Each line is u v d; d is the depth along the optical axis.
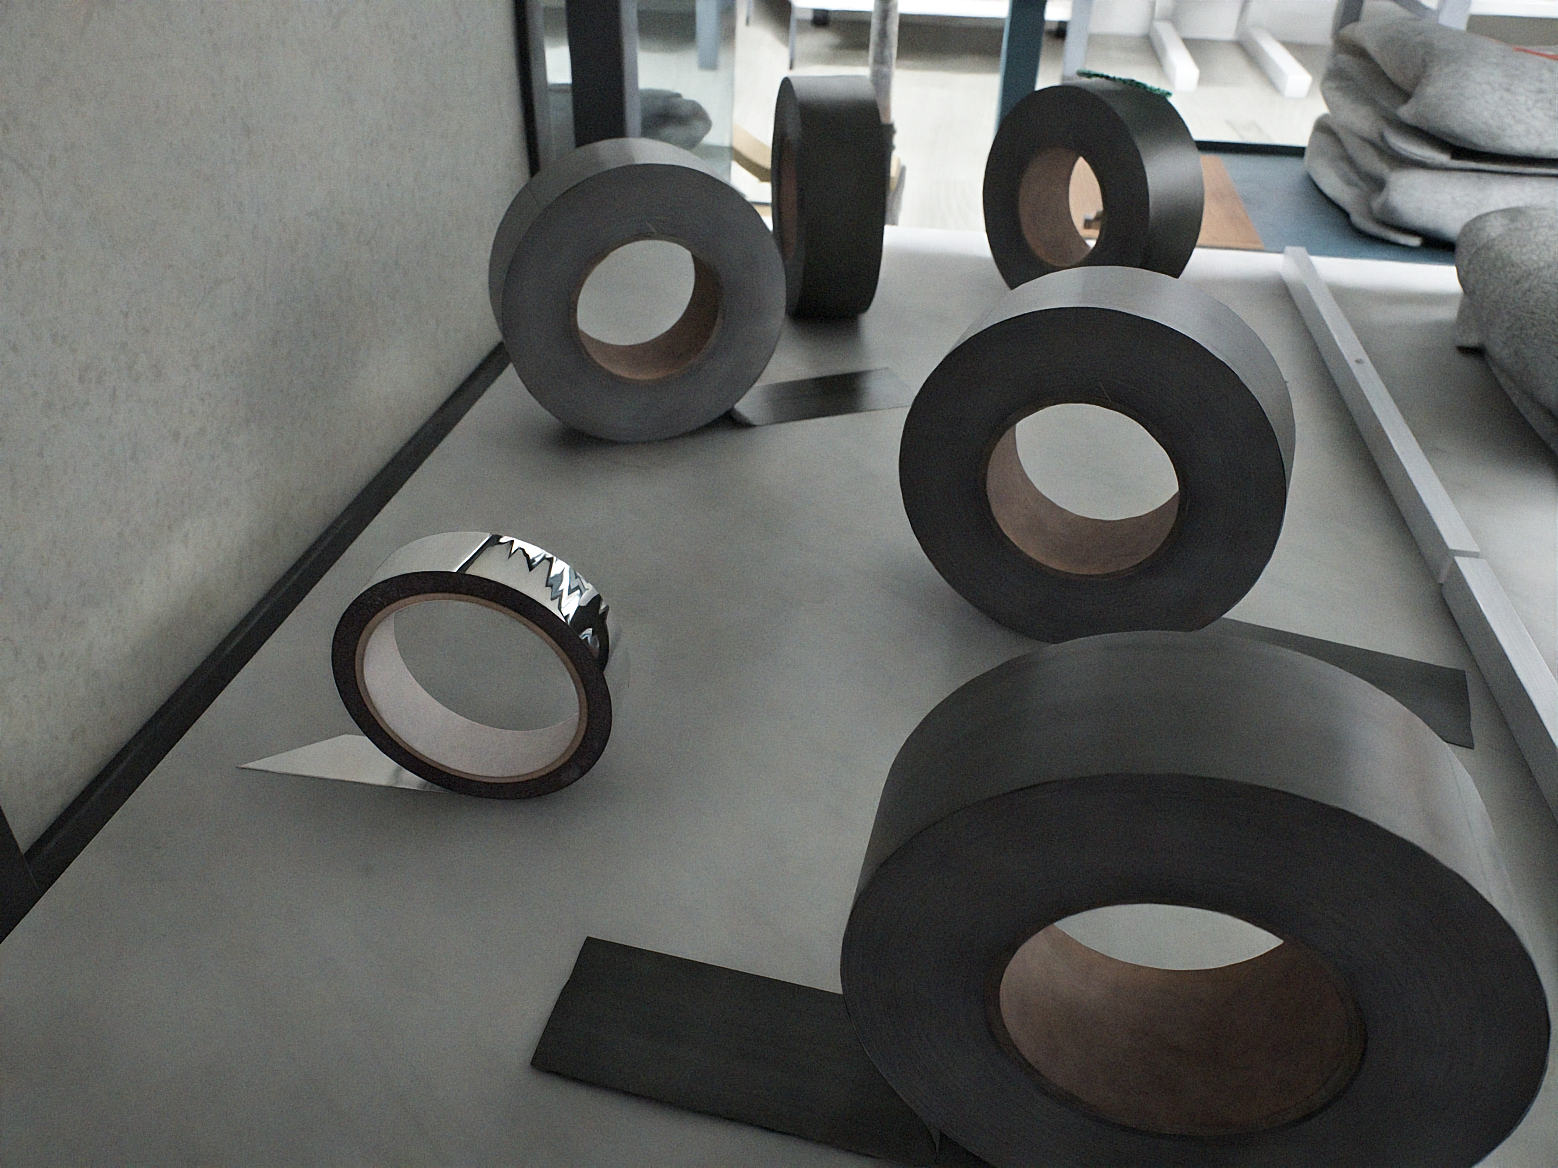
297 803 0.444
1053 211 0.860
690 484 0.647
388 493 0.816
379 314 0.791
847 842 0.433
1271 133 2.137
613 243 0.619
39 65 0.487
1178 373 0.451
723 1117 0.344
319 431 0.733
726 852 0.428
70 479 0.530
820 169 0.740
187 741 0.471
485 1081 0.352
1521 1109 0.267
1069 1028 0.320
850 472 0.661
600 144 0.634
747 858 0.426
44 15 0.487
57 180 0.503
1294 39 2.880
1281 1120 0.291
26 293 0.493
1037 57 0.988
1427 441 0.706
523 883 0.415
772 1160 0.334
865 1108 0.346
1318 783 0.241
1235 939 0.400
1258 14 2.819
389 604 0.404
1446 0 2.118
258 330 0.658
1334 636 0.543
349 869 0.418
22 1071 0.352
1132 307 0.452
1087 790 0.250
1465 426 0.723
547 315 0.628
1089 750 0.255
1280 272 0.940
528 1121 0.342
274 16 0.641
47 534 0.520
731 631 0.538
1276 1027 0.308
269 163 0.651
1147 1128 0.305
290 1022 0.367
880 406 0.730
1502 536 0.618
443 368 0.898
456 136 0.876
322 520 0.748
